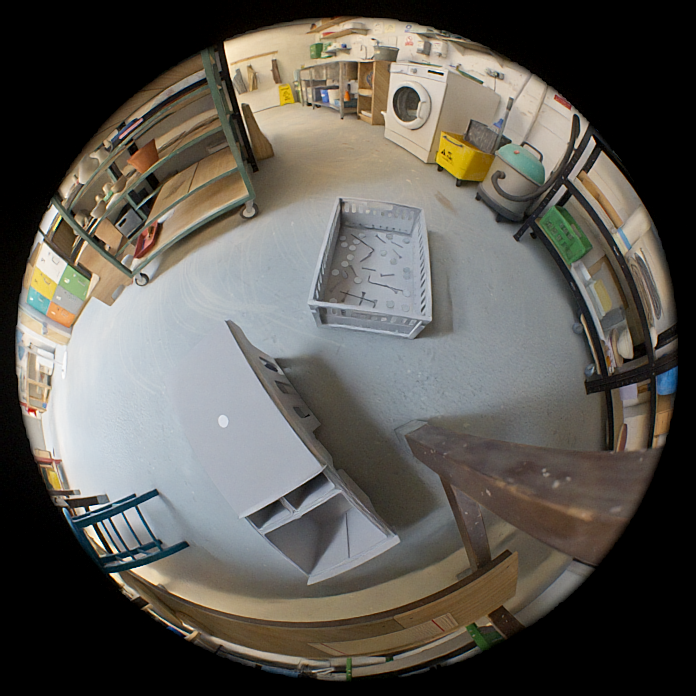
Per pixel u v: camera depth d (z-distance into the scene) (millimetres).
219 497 544
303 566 303
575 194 303
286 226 829
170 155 313
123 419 593
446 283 749
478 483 178
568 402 610
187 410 379
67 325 641
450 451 273
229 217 870
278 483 347
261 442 368
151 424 601
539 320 716
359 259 767
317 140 1134
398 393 647
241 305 728
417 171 980
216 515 520
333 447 606
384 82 716
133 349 687
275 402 401
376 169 969
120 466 518
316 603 398
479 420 617
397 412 632
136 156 212
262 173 989
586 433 551
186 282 768
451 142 654
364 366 670
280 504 430
